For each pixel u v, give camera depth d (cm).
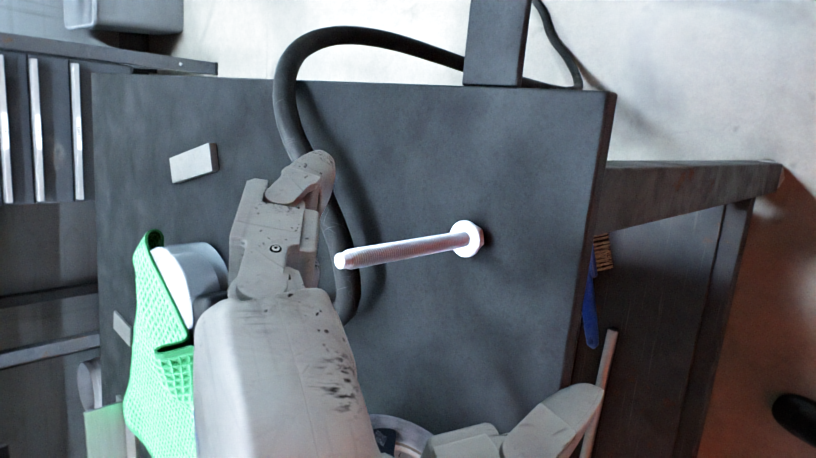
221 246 54.6
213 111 53.1
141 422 73.9
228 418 12.2
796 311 94.5
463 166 32.9
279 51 191.7
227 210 53.0
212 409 12.8
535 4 120.9
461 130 32.7
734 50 97.2
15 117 174.3
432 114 34.1
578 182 27.9
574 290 28.6
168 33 245.1
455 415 35.2
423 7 145.1
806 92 90.6
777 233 95.3
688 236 86.4
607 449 99.3
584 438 100.4
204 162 53.7
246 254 15.9
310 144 39.5
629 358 94.8
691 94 102.6
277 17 190.6
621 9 109.9
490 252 32.1
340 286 37.0
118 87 69.2
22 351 190.9
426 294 35.9
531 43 124.4
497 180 31.3
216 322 13.8
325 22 173.2
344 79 169.5
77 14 235.5
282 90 41.0
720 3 98.0
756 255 97.8
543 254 29.7
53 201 187.1
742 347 100.7
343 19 167.2
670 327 89.6
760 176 79.8
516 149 30.2
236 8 208.2
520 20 29.6
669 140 106.0
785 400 95.3
